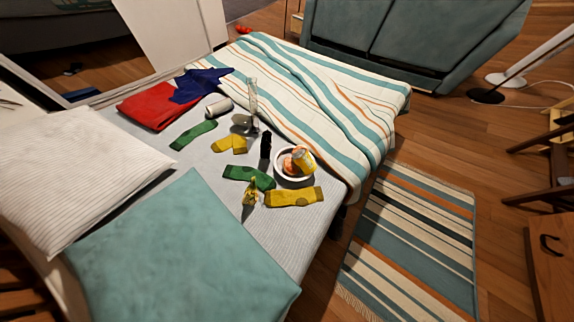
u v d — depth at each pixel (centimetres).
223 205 69.7
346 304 104.3
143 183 74.8
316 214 75.1
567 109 201.6
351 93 113.1
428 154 167.2
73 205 65.2
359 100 109.5
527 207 143.3
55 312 64.6
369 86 127.4
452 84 195.1
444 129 185.6
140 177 73.6
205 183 75.7
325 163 85.7
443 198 142.5
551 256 112.7
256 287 52.8
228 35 290.7
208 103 113.5
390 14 189.2
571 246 110.2
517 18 173.7
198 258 54.6
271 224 72.5
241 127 102.8
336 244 120.6
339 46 262.4
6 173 69.2
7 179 68.1
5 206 64.8
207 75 123.5
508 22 171.2
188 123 102.9
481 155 168.3
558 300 103.5
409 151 168.5
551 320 102.1
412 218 132.4
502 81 224.2
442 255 120.6
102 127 83.9
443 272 115.7
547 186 153.6
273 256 66.2
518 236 131.7
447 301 108.6
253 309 50.7
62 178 68.8
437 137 179.3
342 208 133.3
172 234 58.5
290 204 76.6
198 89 119.2
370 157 87.3
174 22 197.9
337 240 121.0
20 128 81.3
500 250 126.0
